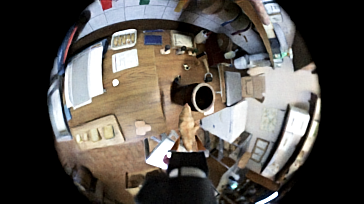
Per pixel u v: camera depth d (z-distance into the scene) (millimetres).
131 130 378
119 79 319
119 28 214
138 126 383
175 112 491
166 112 464
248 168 1133
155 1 138
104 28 145
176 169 99
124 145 1078
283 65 434
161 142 654
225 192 1825
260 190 500
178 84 476
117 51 281
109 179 814
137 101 381
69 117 128
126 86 343
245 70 914
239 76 684
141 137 408
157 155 626
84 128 207
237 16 127
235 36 461
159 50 392
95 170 643
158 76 416
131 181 953
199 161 125
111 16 108
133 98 369
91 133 230
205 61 516
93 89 213
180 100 386
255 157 1011
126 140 366
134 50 326
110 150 934
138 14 187
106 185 702
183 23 337
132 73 348
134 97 371
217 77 626
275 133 693
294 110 327
